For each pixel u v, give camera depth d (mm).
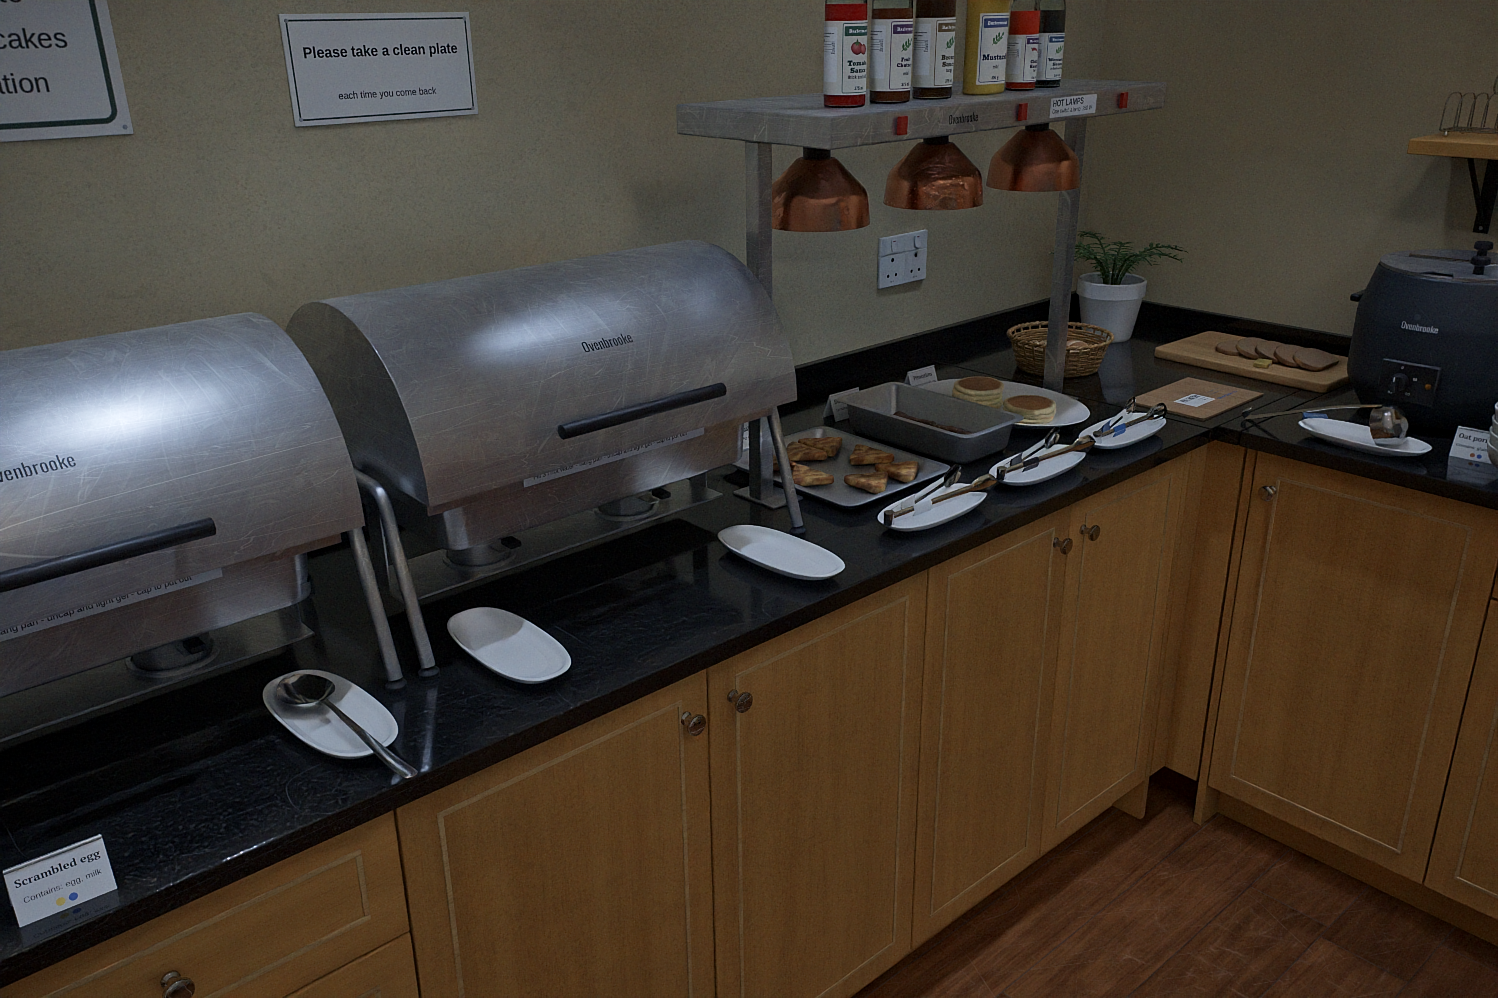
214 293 1787
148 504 1248
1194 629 2570
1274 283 2888
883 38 1848
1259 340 2792
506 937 1527
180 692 1503
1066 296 2474
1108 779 2546
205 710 1464
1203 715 2609
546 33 2029
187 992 1219
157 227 1713
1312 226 2791
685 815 1687
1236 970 2291
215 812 1279
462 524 1548
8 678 1241
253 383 1350
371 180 1898
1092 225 3202
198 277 1767
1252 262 2914
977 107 1897
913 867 2127
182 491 1269
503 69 1995
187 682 1525
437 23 1896
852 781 1935
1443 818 2284
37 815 1281
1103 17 3024
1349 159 2697
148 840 1239
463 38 1931
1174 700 2653
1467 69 2492
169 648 1457
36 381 1258
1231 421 2401
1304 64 2716
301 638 1546
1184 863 2571
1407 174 2620
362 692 1454
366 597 1479
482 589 1755
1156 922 2409
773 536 1877
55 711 1392
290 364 1385
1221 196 2928
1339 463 2222
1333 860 2551
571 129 2108
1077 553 2212
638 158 2217
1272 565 2401
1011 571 2080
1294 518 2343
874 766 1964
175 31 1663
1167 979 2271
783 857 1867
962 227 2882
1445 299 2222
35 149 1593
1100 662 2384
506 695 1485
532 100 2044
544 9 2015
